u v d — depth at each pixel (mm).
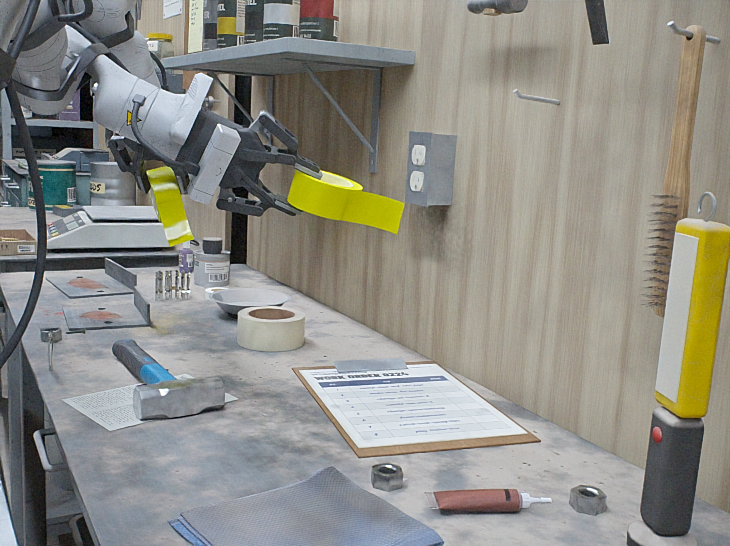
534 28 1006
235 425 932
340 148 1494
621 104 885
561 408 990
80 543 1670
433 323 1238
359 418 965
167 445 865
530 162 1023
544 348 1013
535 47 1006
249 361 1180
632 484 833
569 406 977
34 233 2252
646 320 865
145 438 880
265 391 1054
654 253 852
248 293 1512
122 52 1105
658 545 676
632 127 872
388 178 1342
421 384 1106
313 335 1344
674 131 774
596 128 919
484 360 1126
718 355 787
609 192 905
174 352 1203
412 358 1243
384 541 674
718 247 628
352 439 900
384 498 770
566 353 978
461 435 929
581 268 949
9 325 1917
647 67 851
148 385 942
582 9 931
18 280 1636
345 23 1457
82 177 2931
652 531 690
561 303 982
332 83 1513
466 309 1159
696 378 647
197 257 1678
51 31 763
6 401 2847
